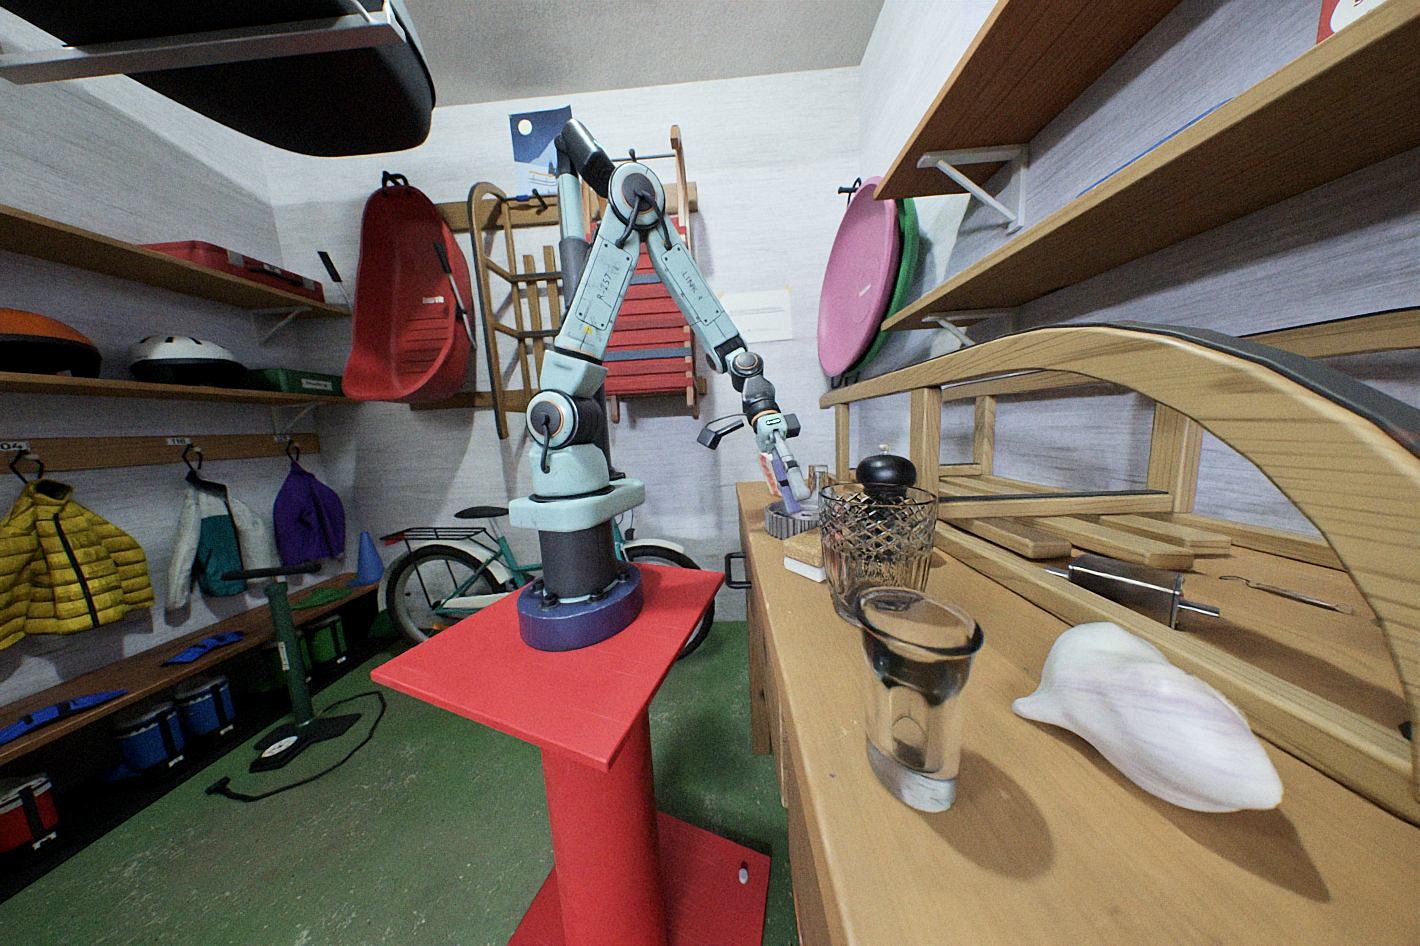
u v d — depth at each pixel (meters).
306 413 1.349
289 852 0.738
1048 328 0.235
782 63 1.209
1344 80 0.208
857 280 1.119
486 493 1.494
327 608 1.242
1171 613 0.218
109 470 0.985
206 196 1.199
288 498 1.309
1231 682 0.153
